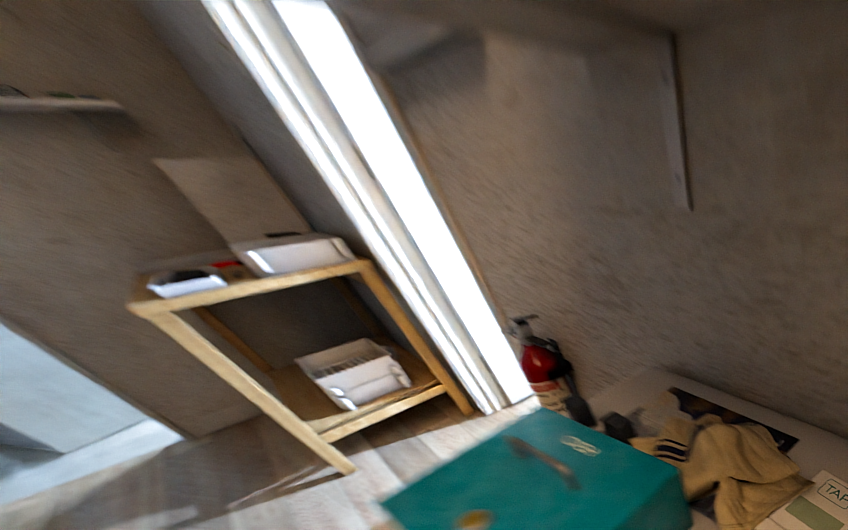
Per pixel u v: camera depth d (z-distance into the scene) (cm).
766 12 24.3
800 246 34.5
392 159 109.5
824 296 36.4
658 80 31.0
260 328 167.5
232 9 77.8
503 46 38.2
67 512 126.1
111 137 118.1
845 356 39.5
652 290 50.4
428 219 123.6
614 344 65.2
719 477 32.2
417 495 25.8
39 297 118.5
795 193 31.5
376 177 108.6
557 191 48.5
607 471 27.8
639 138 36.4
